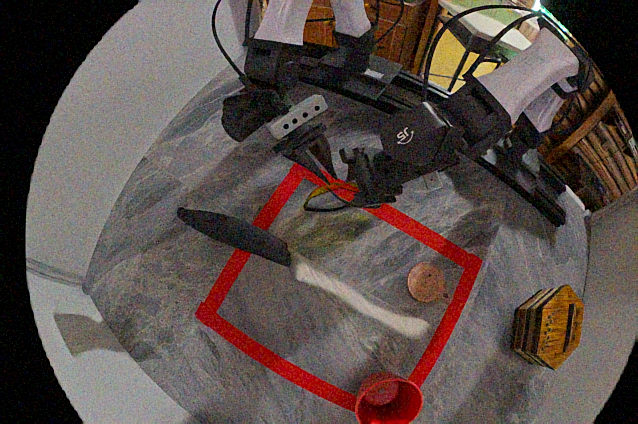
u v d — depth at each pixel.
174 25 0.309
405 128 0.235
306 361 0.426
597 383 0.204
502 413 0.386
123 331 0.415
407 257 0.475
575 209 0.519
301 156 0.397
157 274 0.455
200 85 0.575
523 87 0.179
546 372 0.405
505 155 0.491
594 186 1.073
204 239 0.476
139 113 0.427
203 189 0.503
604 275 0.372
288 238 0.480
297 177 0.510
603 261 0.395
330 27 1.224
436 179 0.382
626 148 0.565
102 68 0.200
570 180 1.351
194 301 0.445
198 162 0.520
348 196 0.502
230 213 0.490
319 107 0.333
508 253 0.480
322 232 0.484
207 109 0.564
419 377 0.419
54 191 0.234
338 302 0.453
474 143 0.252
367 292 0.458
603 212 0.419
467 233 0.489
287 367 0.422
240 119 0.320
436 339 0.437
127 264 0.457
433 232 0.488
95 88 0.223
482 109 0.230
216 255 0.469
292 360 0.425
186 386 0.398
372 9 0.966
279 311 0.447
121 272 0.451
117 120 0.365
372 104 0.551
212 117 0.555
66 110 0.158
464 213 0.500
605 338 0.267
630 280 0.228
